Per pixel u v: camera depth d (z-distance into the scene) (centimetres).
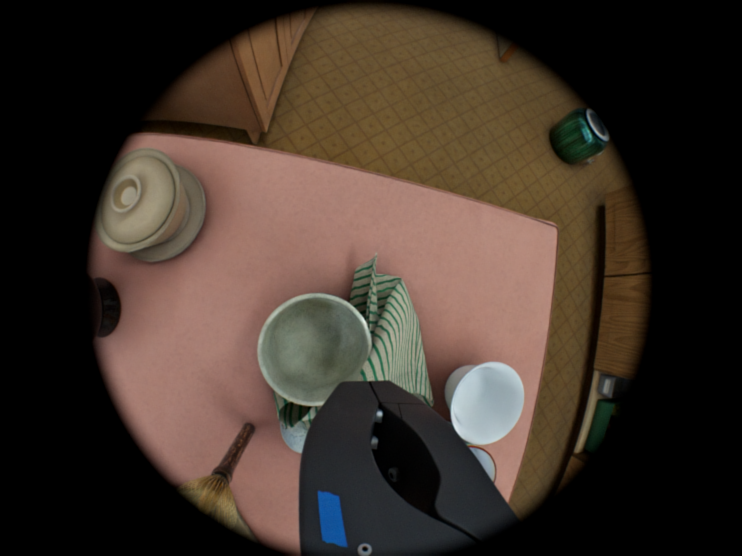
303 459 7.6
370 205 28.9
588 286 124.3
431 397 26.5
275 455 25.9
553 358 118.3
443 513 6.1
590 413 109.8
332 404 10.8
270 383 18.4
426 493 8.2
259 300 26.4
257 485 25.2
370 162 107.0
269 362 19.6
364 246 28.6
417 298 29.3
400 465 10.2
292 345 25.4
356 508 6.1
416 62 113.5
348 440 8.6
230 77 62.3
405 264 29.3
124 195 19.1
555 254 33.0
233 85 65.8
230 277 26.0
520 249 32.0
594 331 122.4
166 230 21.1
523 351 31.4
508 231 31.8
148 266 24.5
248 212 26.6
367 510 6.1
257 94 72.8
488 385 28.4
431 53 115.4
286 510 25.6
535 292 32.1
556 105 128.3
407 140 110.3
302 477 6.9
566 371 119.5
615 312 105.6
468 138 115.7
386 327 21.3
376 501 6.4
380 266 28.8
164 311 24.6
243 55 55.6
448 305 29.9
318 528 5.4
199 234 25.6
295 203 27.5
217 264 25.8
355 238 28.4
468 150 115.3
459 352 29.8
